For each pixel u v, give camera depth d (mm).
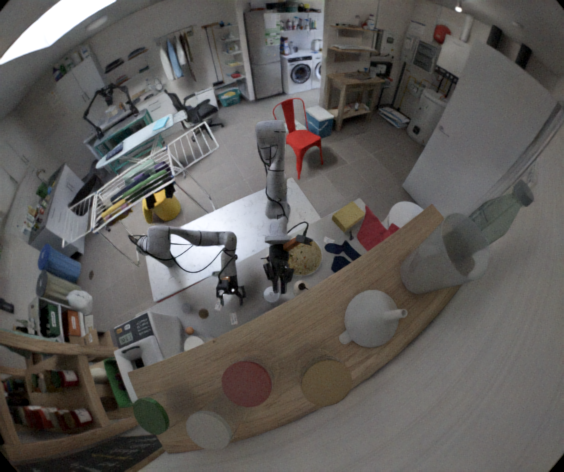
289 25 2514
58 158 2158
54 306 1252
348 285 376
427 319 326
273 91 3458
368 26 1576
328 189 2375
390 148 2732
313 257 987
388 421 143
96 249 2143
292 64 2996
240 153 2752
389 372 264
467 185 1427
